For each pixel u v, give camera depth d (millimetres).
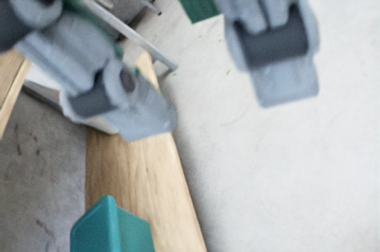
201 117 1210
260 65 67
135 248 698
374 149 647
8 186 981
